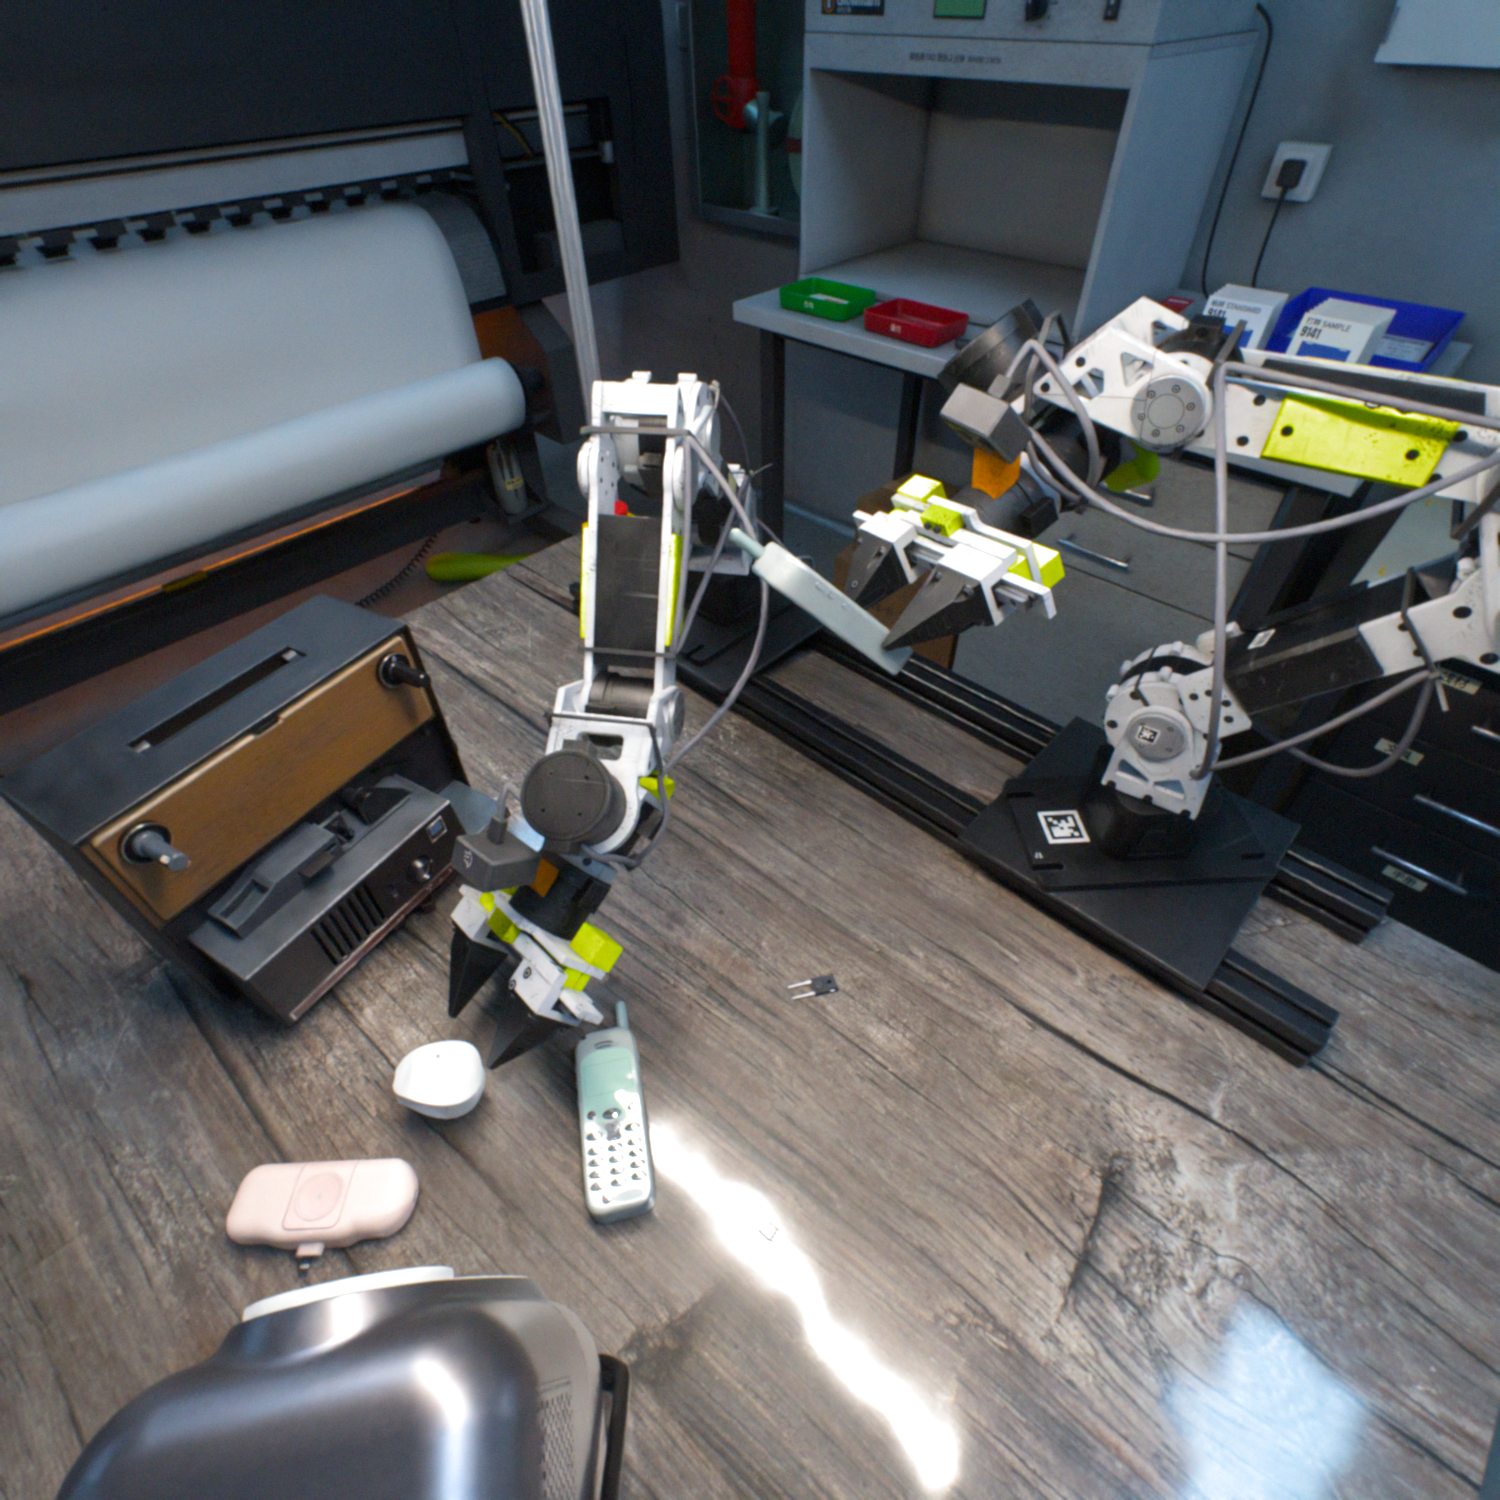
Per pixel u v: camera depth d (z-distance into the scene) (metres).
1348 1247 0.541
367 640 0.649
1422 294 1.477
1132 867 0.701
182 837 0.561
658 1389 0.491
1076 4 1.190
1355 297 1.477
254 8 1.431
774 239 2.361
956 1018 0.662
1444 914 1.375
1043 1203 0.562
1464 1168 0.576
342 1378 0.293
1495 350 1.450
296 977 0.620
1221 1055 0.637
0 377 1.412
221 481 1.590
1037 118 1.666
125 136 1.388
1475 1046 0.641
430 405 1.831
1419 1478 0.459
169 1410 0.288
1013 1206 0.561
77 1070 0.637
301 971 0.623
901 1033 0.653
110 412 1.537
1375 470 0.450
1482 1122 0.599
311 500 1.753
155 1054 0.646
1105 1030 0.653
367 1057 0.643
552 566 1.171
